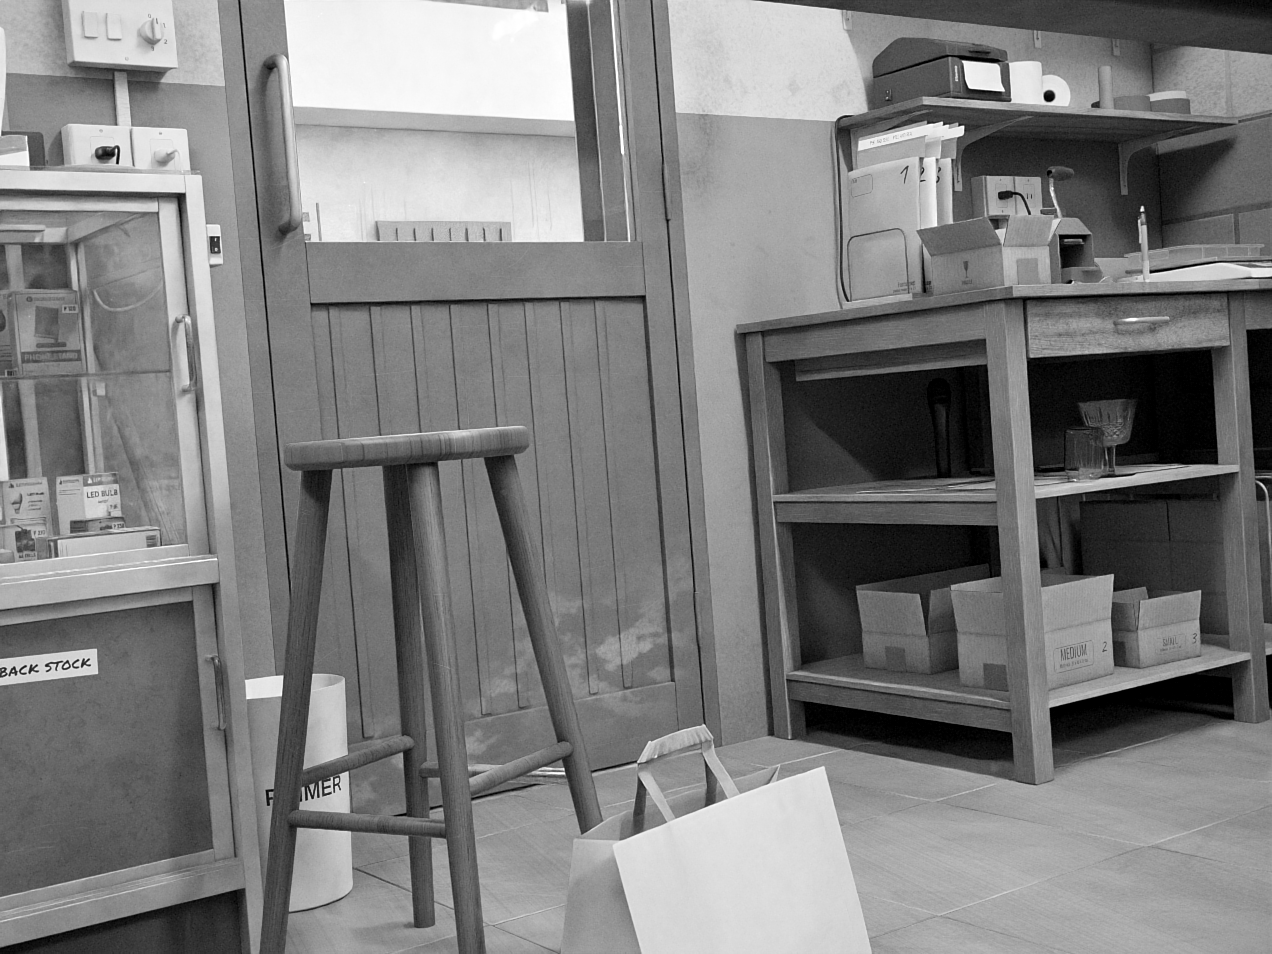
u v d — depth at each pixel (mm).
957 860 2254
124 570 1952
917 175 2784
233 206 2568
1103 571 3411
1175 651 2935
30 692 1914
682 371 3074
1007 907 2038
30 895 1910
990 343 2638
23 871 1908
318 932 2147
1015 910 2025
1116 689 2760
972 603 2796
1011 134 3560
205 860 2031
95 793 1957
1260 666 2989
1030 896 2075
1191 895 2034
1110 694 3355
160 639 2003
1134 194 3846
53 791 1929
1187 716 3086
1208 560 3204
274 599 2601
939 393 3247
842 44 3317
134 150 2435
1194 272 3079
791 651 3138
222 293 2556
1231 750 2789
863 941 1787
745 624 3156
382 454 1773
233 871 2027
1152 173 3884
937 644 2991
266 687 2403
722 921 1655
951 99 3148
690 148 3090
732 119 3150
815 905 1753
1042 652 2651
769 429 3111
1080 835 2333
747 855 1721
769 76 3205
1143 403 3858
